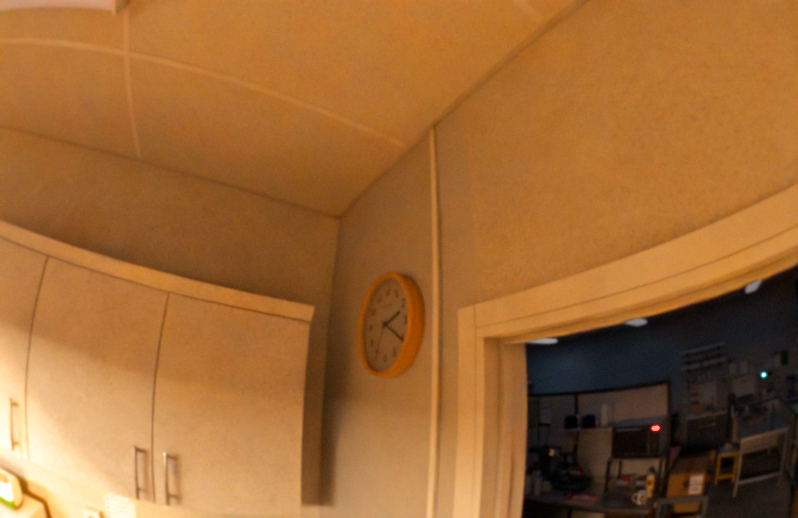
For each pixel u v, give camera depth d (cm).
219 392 75.3
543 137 56.5
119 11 39.5
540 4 51.7
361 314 98.8
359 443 89.1
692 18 25.6
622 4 39.0
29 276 47.4
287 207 141.1
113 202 94.5
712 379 305.2
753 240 20.2
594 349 548.9
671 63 31.5
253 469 72.1
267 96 82.7
